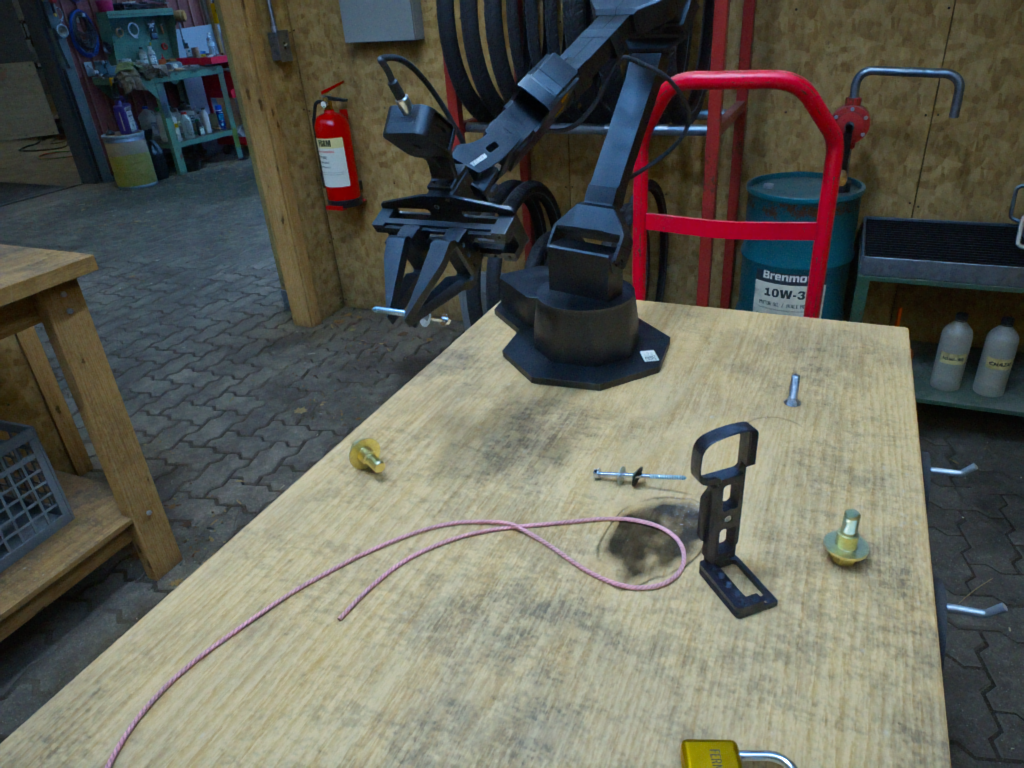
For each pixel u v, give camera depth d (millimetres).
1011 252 2085
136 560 1993
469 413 808
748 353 899
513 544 612
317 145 3007
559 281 891
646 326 964
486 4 1930
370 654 517
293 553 617
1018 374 2315
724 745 424
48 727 478
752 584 556
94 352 1653
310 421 2606
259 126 2948
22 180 6923
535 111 699
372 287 3447
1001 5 2054
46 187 6525
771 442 724
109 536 1760
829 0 2208
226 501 2210
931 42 2157
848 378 829
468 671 499
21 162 7827
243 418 2655
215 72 6874
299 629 542
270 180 3055
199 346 3247
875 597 538
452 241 602
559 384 849
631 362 875
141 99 6890
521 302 984
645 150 1258
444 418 801
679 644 510
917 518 612
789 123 2409
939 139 2263
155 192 6131
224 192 5980
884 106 2280
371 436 776
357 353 3093
